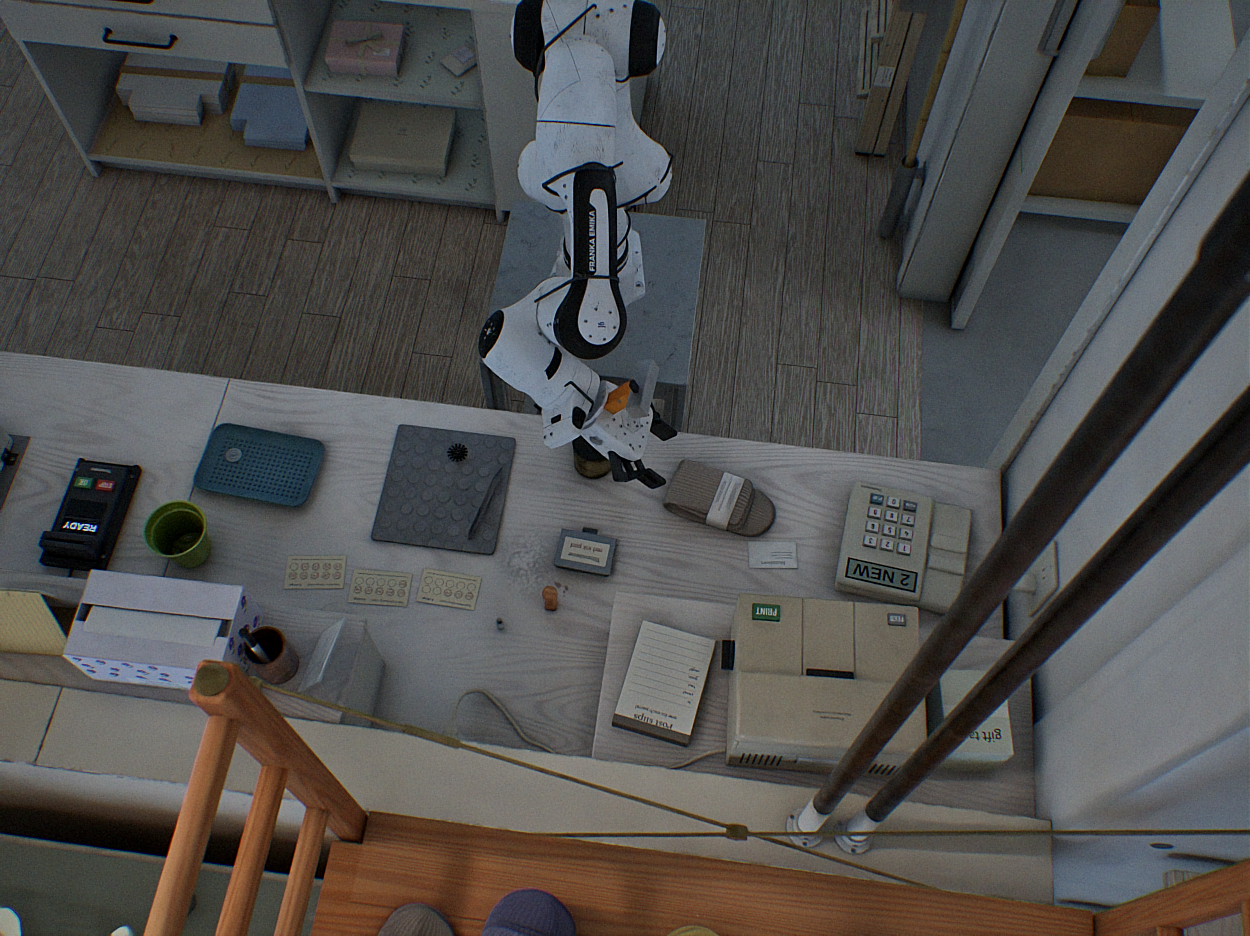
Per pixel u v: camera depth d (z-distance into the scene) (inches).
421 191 129.41
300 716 62.29
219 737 36.06
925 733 58.39
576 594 73.10
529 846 53.84
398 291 127.49
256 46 112.37
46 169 134.87
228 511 75.50
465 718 69.48
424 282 128.06
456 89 117.79
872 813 53.31
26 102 139.51
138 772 60.49
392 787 60.25
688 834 50.47
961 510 74.59
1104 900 71.82
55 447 77.52
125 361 123.15
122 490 75.29
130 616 60.47
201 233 130.86
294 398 79.37
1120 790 51.67
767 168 135.77
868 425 120.34
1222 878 41.73
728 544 74.72
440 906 52.63
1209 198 51.09
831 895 52.97
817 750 59.02
